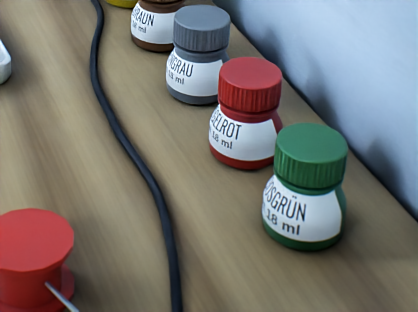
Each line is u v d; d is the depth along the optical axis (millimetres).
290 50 621
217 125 515
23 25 662
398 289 437
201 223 476
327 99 582
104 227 472
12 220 430
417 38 483
